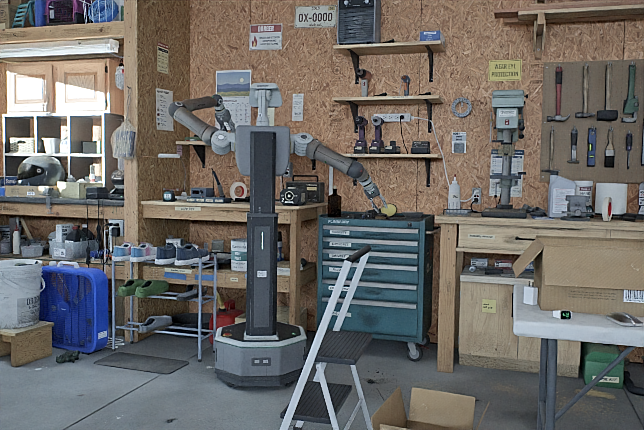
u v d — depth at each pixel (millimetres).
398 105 4128
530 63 3867
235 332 3357
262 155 3183
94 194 4157
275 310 3241
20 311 3601
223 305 4034
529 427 2791
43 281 3793
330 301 2232
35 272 3653
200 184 4602
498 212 3428
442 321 3528
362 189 4233
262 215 3185
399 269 3675
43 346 3689
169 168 4350
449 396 2292
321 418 2285
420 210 4121
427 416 2303
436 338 4134
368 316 3775
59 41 4420
